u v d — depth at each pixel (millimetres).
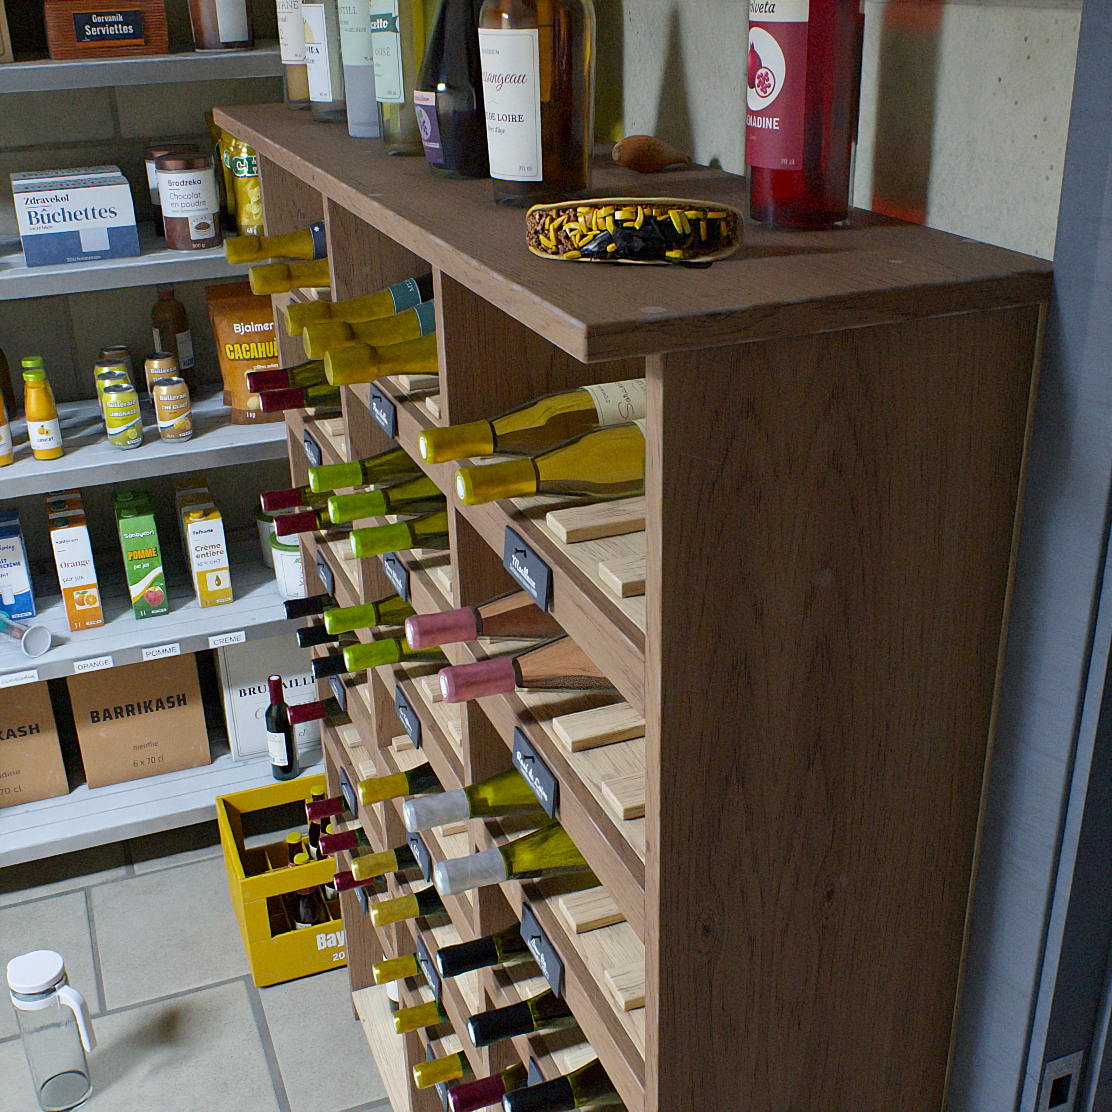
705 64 1210
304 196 1912
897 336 804
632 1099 1030
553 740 1110
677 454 780
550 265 855
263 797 2757
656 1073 968
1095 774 890
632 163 1179
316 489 1559
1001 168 870
